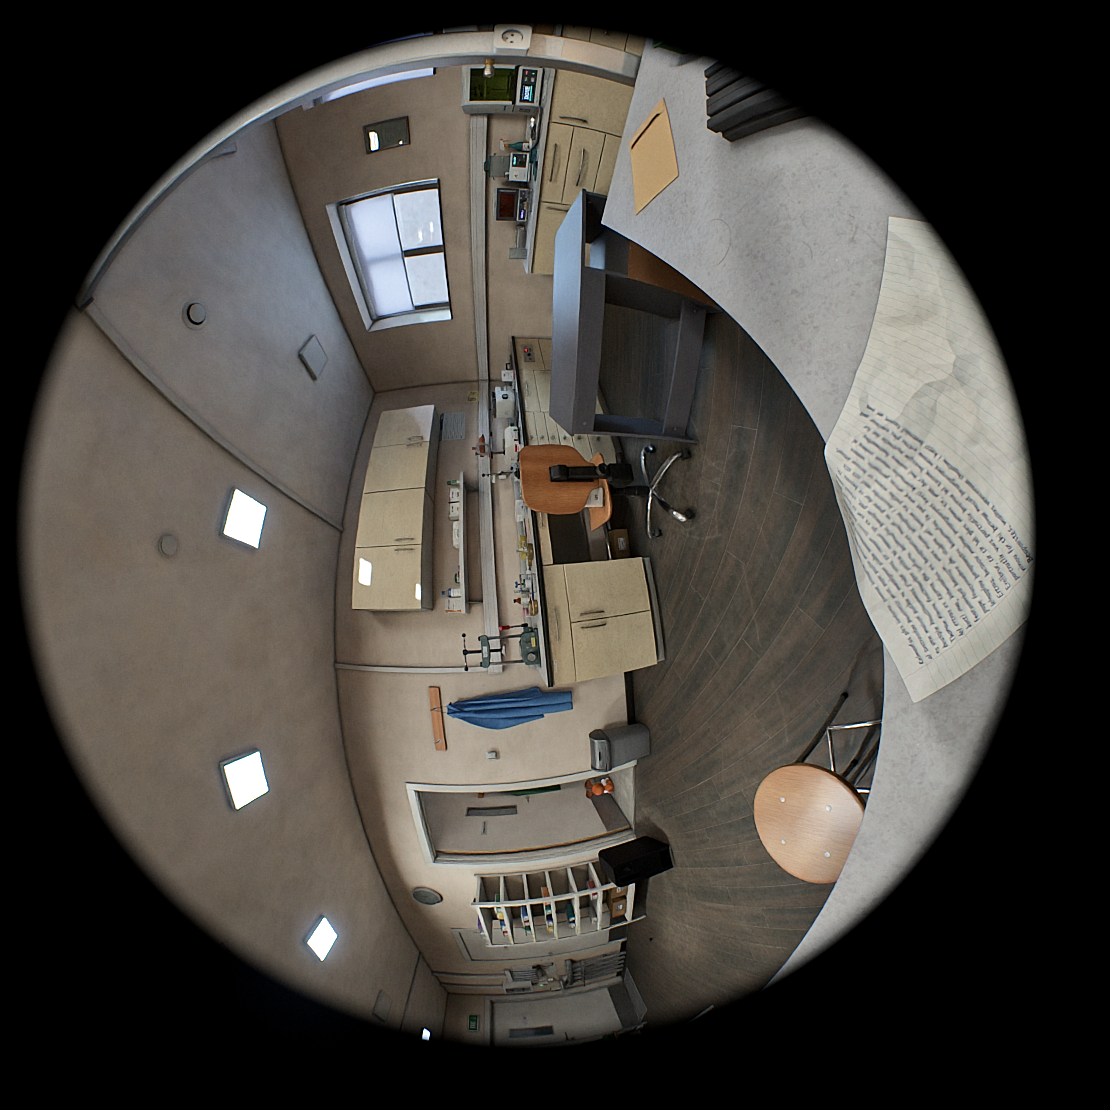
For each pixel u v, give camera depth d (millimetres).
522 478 1149
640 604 1590
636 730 1649
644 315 1343
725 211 108
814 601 565
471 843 1507
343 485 2251
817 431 510
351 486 2367
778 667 682
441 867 1192
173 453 504
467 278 1691
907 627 54
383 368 2496
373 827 1287
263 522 1170
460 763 1657
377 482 2054
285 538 1416
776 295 119
